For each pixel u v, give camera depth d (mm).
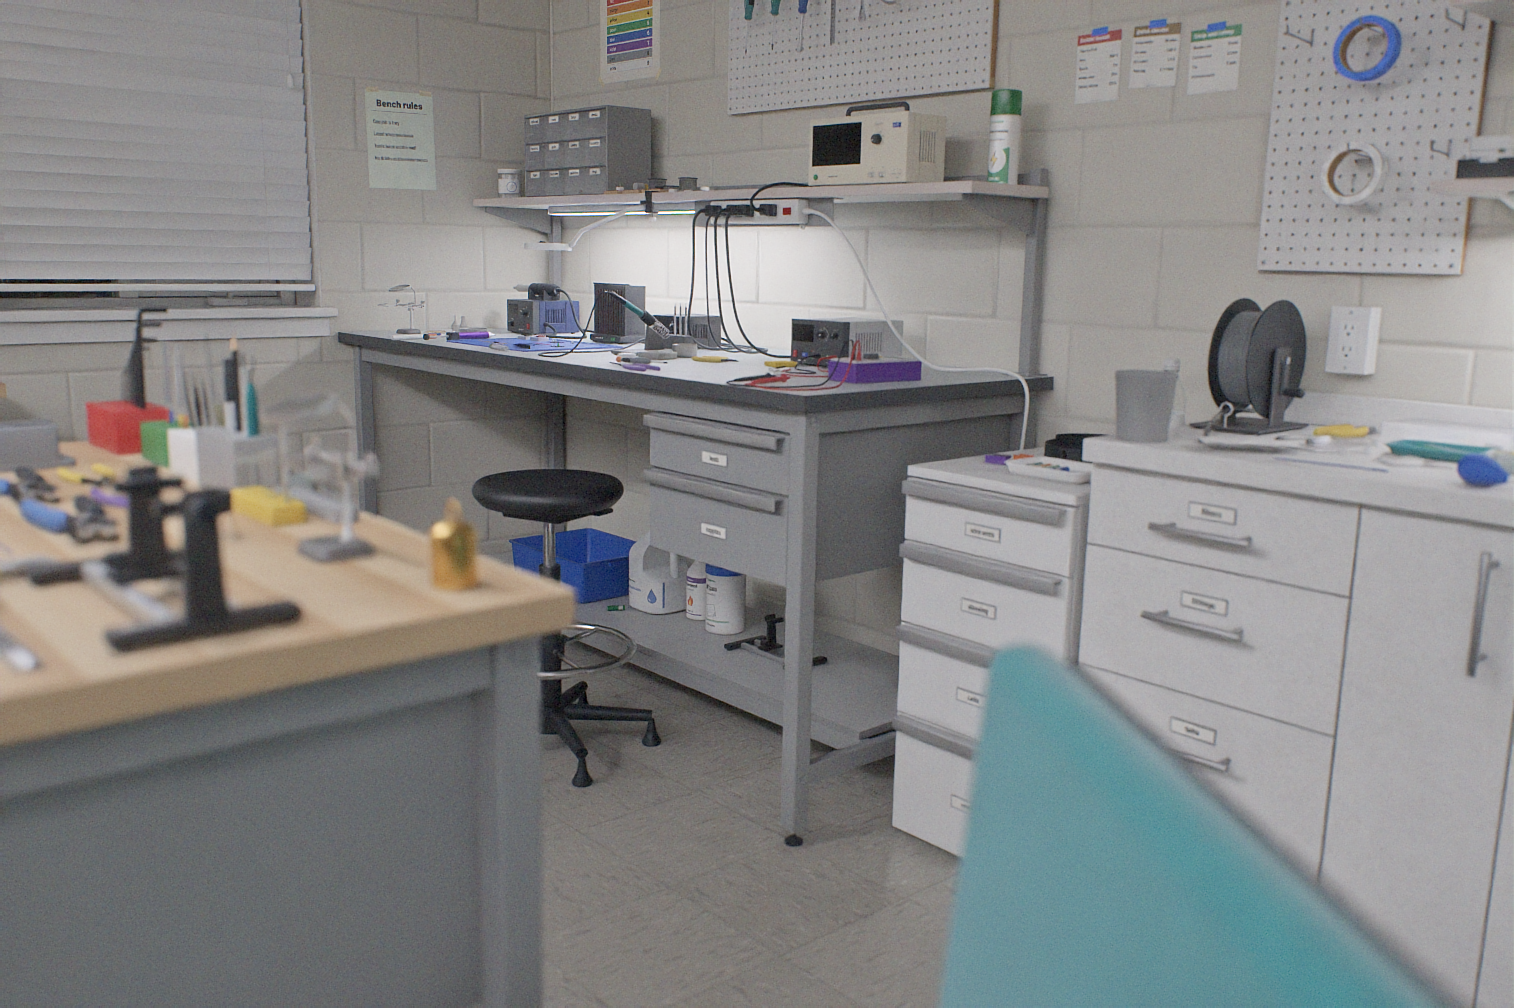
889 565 2648
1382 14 2190
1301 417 2383
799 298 3378
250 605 915
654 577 3487
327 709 946
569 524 4341
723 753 3004
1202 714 2053
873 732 2698
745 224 3117
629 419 4013
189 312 3465
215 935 951
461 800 1074
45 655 843
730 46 3434
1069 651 2234
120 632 846
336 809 1000
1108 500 2140
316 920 1003
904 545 2438
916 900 2335
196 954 943
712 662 3102
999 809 706
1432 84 2143
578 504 2768
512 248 4121
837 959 2134
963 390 2607
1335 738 1901
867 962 2127
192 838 928
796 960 2128
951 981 764
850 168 2845
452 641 964
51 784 827
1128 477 2107
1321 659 1895
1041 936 629
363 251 3797
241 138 3544
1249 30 2392
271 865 971
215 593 887
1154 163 2567
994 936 696
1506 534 1688
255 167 3574
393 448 3957
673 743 3059
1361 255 2261
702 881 2390
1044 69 2735
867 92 3087
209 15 3438
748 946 2168
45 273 3285
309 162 3681
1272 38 2361
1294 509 1901
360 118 3728
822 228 3290
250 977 974
